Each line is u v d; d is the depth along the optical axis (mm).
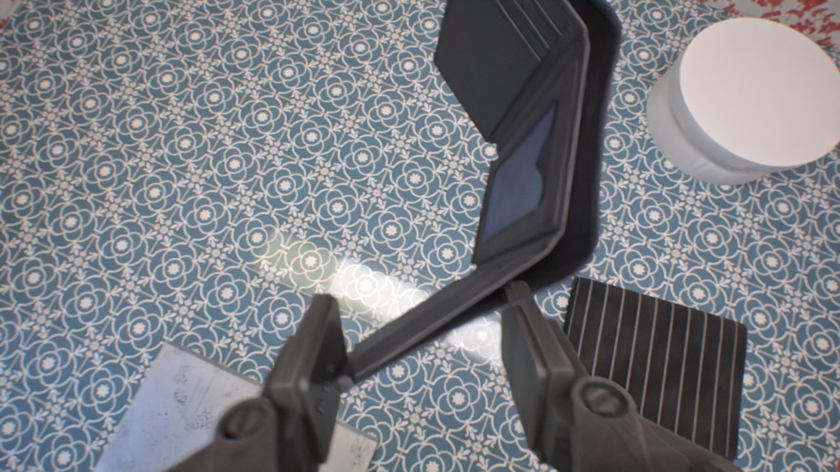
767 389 467
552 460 83
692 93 470
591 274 499
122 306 486
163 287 492
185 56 574
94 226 510
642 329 471
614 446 66
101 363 469
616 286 487
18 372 466
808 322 486
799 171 536
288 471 80
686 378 458
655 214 520
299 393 83
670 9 600
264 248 505
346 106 556
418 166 534
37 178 526
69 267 497
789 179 533
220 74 567
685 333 471
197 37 582
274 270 498
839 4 530
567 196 117
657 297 493
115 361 470
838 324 486
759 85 473
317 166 533
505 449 449
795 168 537
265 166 532
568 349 96
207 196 522
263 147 539
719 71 477
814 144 454
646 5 601
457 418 457
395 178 529
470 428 455
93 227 510
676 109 484
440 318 106
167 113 551
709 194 527
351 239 509
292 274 497
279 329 480
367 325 482
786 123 461
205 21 589
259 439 71
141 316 483
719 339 470
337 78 566
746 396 465
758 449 451
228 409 78
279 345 476
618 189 528
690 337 470
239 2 598
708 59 481
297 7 596
